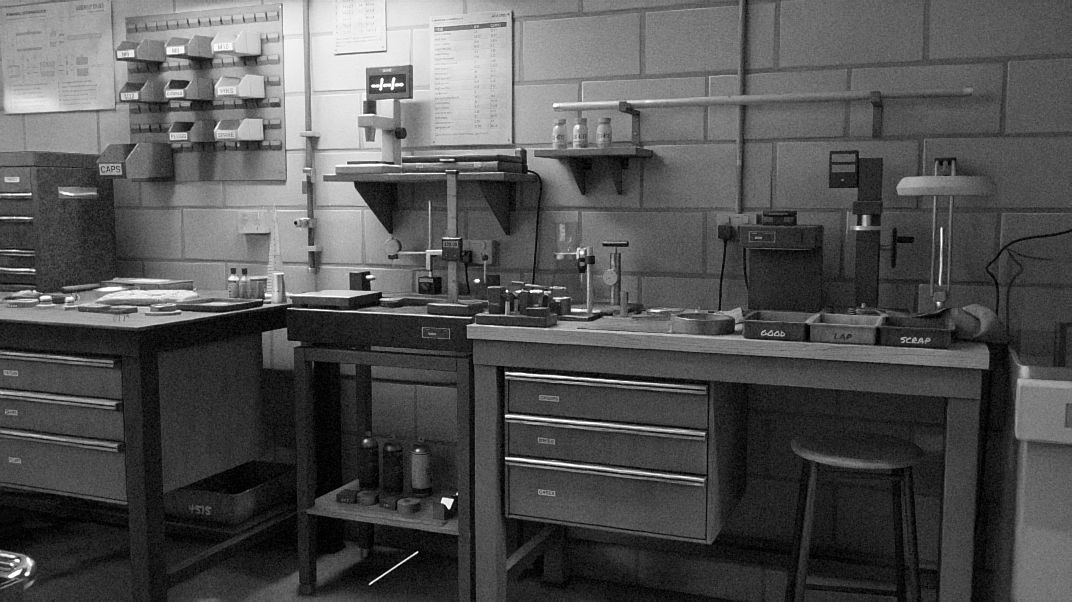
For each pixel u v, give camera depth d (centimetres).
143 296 299.7
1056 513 200.4
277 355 355.9
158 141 367.1
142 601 260.2
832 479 284.2
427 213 327.0
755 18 280.5
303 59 340.1
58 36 381.3
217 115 355.6
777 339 226.3
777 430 289.0
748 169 285.2
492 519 259.5
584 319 262.1
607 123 292.7
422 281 314.9
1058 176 254.8
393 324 281.5
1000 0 256.3
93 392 263.3
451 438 331.3
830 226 277.9
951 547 216.1
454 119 319.3
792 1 276.2
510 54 309.7
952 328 213.3
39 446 273.0
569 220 307.8
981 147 261.1
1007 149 258.8
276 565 327.6
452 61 317.7
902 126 268.2
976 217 263.2
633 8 293.8
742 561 296.6
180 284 345.4
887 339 216.9
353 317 286.5
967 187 208.0
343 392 346.5
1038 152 256.1
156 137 367.3
